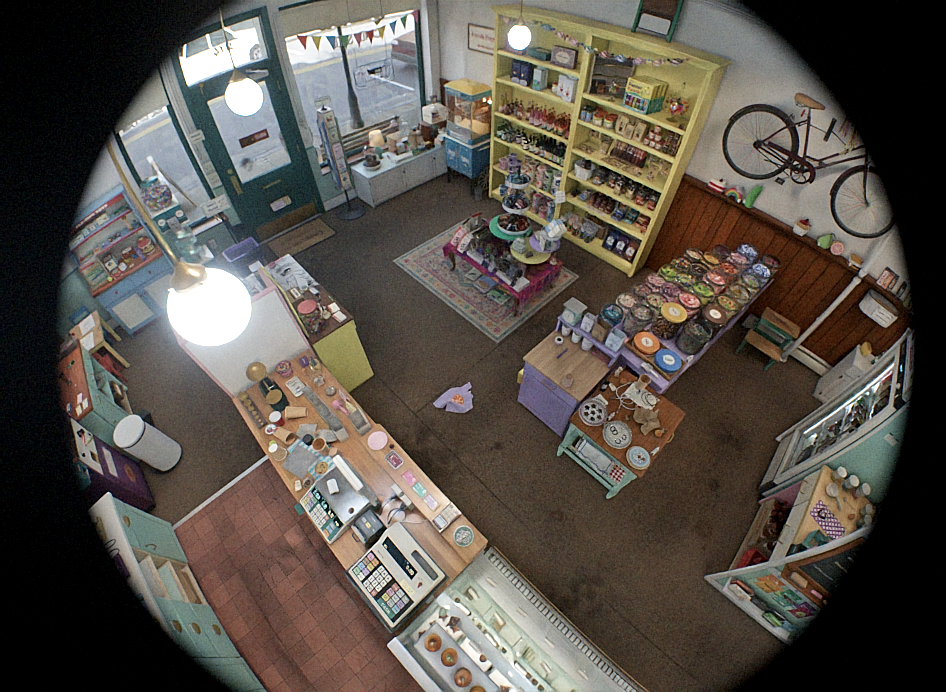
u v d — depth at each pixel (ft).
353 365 11.573
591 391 10.010
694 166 12.490
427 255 16.426
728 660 7.763
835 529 6.965
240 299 3.721
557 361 9.997
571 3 11.840
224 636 7.439
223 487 10.186
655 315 11.321
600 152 14.017
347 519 6.796
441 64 17.799
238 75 7.224
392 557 6.243
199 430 11.219
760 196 11.436
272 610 8.398
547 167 16.138
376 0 13.948
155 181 11.251
